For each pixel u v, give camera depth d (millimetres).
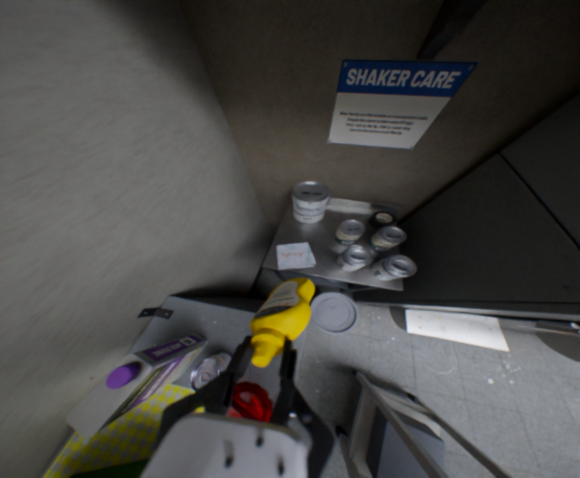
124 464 295
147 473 88
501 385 980
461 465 811
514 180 377
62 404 300
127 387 238
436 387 977
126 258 342
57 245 245
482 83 348
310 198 610
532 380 992
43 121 207
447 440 858
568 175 293
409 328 735
